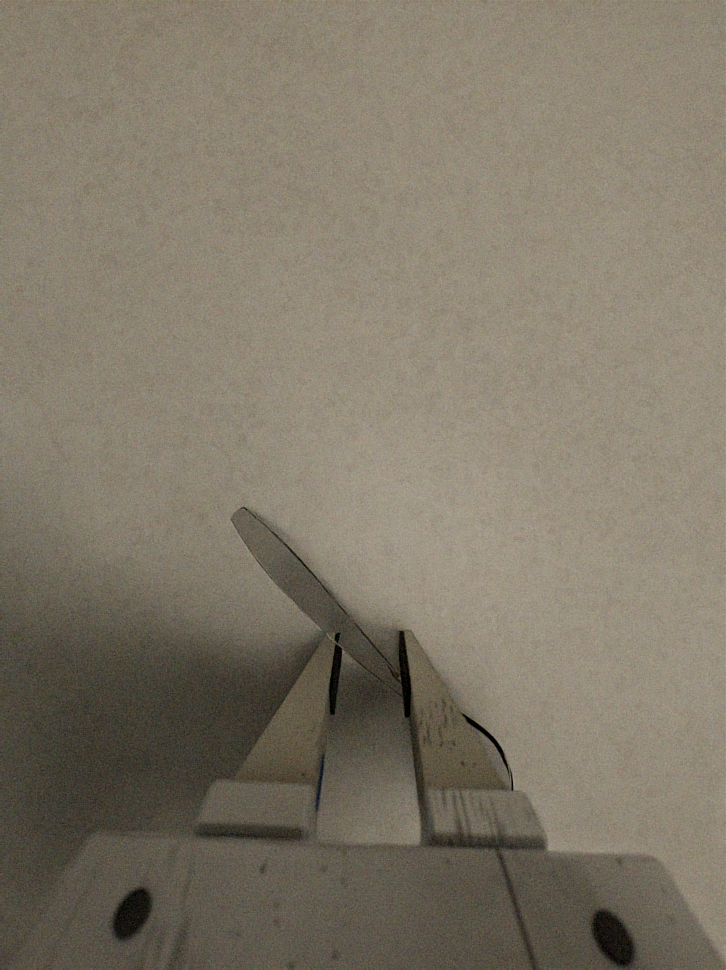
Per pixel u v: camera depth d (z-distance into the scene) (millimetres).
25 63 192
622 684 170
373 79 192
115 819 166
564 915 62
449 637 172
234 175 188
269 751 102
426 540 175
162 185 187
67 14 194
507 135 190
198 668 171
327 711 124
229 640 172
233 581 173
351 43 193
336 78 192
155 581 173
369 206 187
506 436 179
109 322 182
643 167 189
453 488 177
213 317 182
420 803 101
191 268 184
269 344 182
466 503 176
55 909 62
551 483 177
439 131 190
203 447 178
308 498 176
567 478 177
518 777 167
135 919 60
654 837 166
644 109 191
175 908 63
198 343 182
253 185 187
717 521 176
